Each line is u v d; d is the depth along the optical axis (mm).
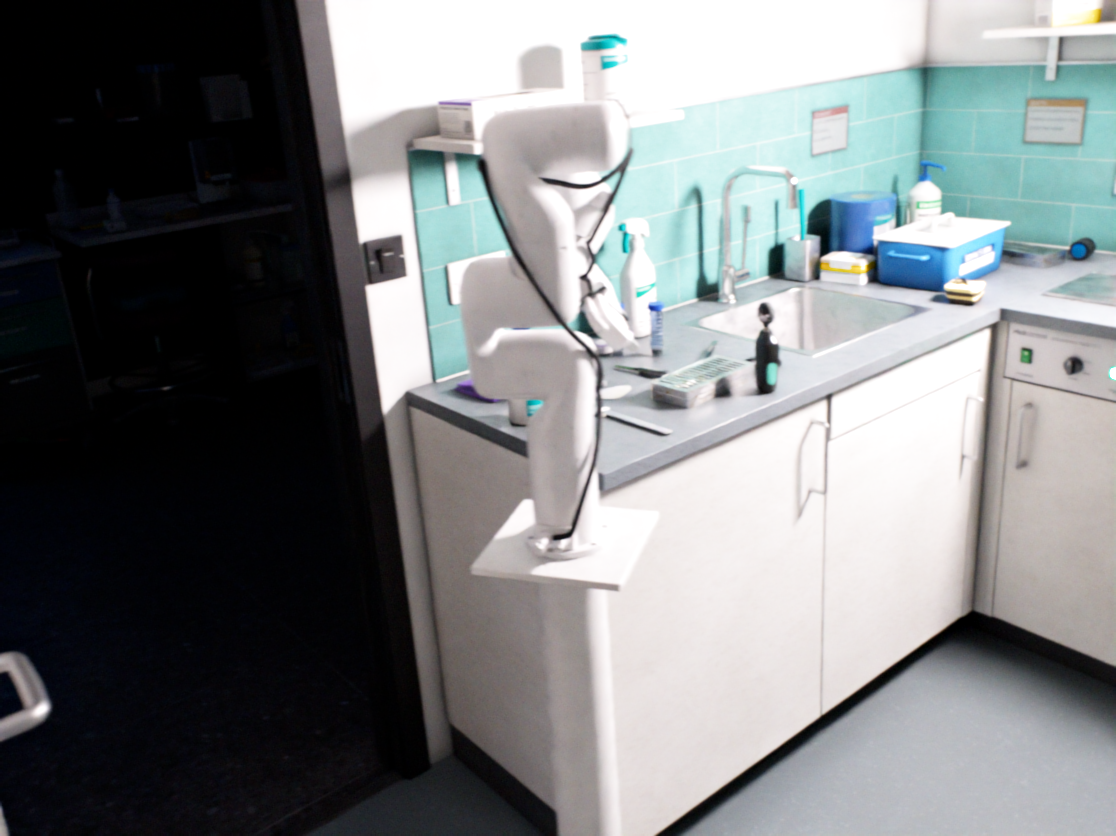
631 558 1436
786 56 2653
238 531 3652
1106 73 2659
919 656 2695
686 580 1923
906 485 2349
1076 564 2444
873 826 2165
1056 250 2706
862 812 2203
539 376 1371
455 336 2188
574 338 1355
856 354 2156
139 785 2447
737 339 2309
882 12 2858
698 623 1976
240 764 2488
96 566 3486
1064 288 2475
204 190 4772
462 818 2266
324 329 2053
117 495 4022
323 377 2109
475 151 1865
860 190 2971
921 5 2961
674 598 1913
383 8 1925
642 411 1940
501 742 2235
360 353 2047
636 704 1912
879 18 2856
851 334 2588
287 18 1836
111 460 4365
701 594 1962
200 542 3594
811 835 2152
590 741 1569
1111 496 2334
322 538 3554
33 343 4155
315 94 1867
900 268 2594
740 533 1996
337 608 3118
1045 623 2550
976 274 2615
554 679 1546
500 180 1263
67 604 3263
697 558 1929
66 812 2381
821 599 2233
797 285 2695
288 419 4675
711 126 2530
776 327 2645
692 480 1869
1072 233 2831
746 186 2660
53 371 4226
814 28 2696
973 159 2991
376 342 2077
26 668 1086
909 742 2394
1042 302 2403
